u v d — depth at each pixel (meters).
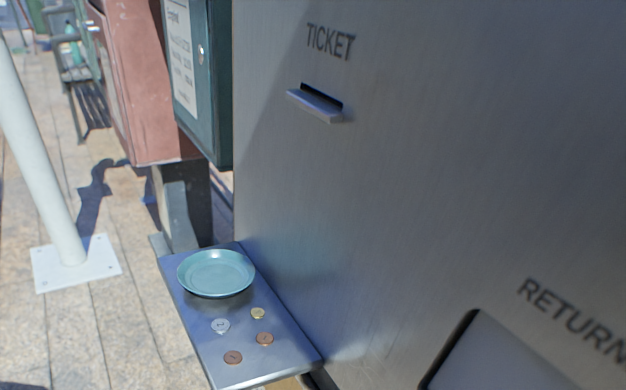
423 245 0.221
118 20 1.064
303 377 0.441
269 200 0.400
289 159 0.337
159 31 1.113
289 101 0.310
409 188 0.219
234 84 0.399
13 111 1.335
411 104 0.201
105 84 1.458
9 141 1.417
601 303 0.147
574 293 0.154
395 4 0.193
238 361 0.384
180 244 1.780
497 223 0.176
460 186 0.188
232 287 0.459
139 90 1.202
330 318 0.350
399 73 0.203
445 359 0.258
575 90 0.135
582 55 0.131
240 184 0.464
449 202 0.197
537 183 0.156
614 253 0.138
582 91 0.134
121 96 1.200
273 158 0.365
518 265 0.173
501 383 0.205
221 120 0.729
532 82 0.147
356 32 0.223
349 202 0.275
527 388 0.192
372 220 0.257
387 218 0.243
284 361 0.386
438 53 0.179
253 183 0.427
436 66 0.182
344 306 0.322
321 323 0.370
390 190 0.233
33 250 1.953
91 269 1.837
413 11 0.185
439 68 0.181
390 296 0.262
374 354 0.300
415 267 0.232
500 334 0.197
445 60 0.177
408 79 0.199
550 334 0.168
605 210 0.137
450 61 0.175
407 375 0.269
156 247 1.928
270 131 0.355
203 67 0.704
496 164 0.169
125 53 1.123
